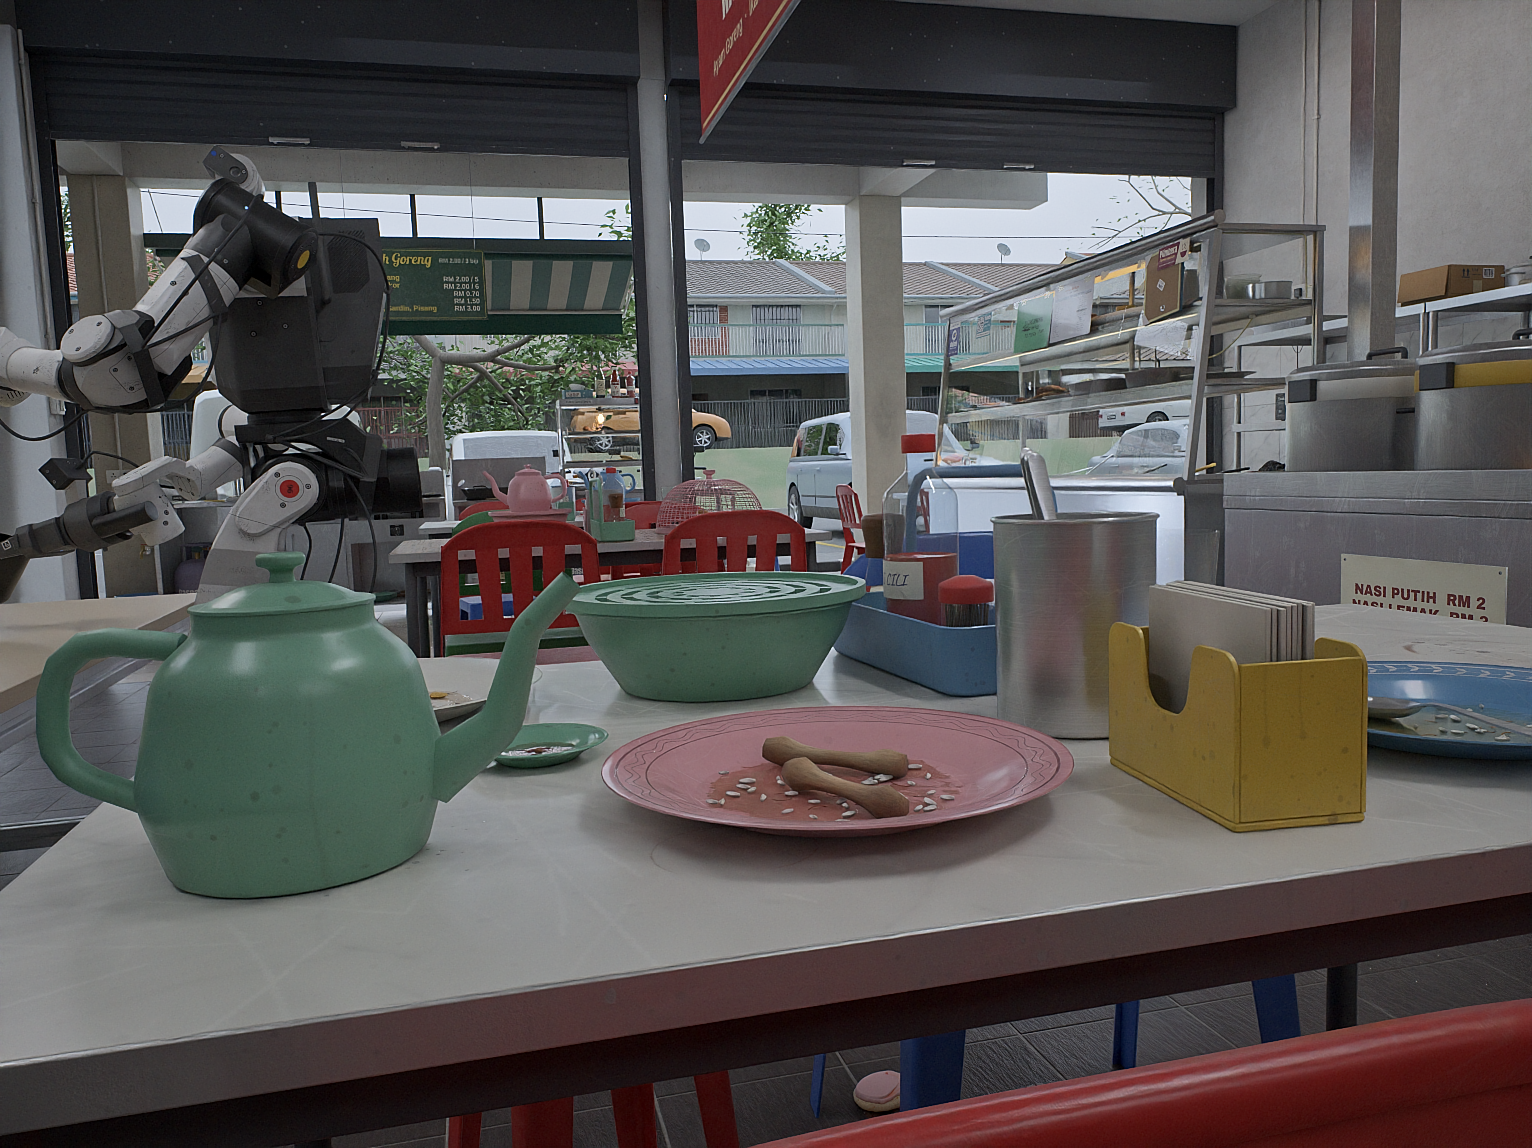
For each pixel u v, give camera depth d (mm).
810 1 5877
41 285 5112
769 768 658
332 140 5478
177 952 435
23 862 2880
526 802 620
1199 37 6454
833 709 726
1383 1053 184
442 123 5602
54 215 5201
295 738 479
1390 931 534
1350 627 1126
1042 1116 170
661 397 6061
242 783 472
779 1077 1731
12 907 489
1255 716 522
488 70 5536
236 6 5212
